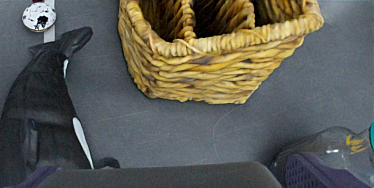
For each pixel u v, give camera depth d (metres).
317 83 0.759
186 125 0.612
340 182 0.115
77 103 0.570
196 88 0.585
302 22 0.448
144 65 0.543
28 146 0.383
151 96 0.600
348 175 0.122
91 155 0.537
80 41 0.566
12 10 0.612
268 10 0.581
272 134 0.657
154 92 0.587
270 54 0.501
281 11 0.551
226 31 0.557
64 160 0.439
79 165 0.456
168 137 0.591
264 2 0.590
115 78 0.613
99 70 0.611
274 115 0.680
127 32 0.589
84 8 0.663
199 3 0.699
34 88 0.478
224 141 0.620
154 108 0.609
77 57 0.609
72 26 0.636
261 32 0.460
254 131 0.648
